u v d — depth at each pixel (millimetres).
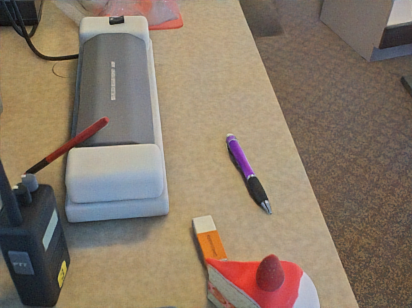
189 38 861
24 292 460
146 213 557
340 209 1802
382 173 1949
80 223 557
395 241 1707
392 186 1899
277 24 2797
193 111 713
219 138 673
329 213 1785
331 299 502
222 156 648
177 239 547
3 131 663
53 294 468
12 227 405
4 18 844
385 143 2081
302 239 555
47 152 637
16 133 661
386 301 1535
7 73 760
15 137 655
